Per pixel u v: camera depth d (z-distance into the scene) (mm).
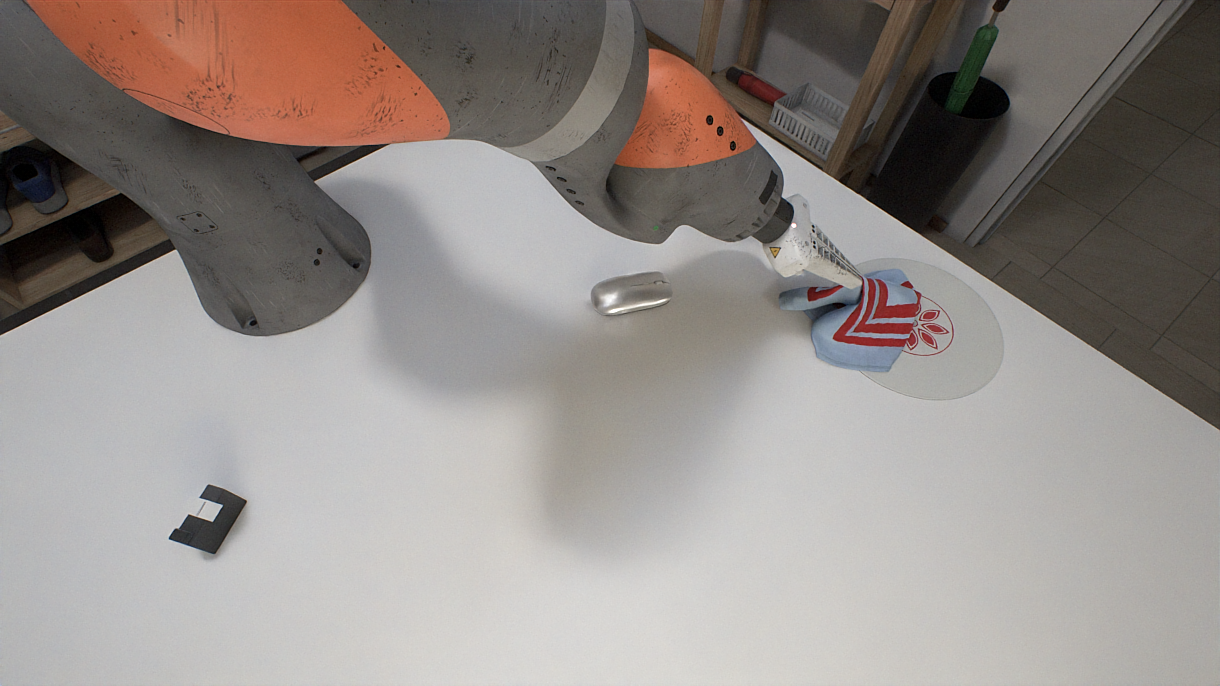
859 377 707
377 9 236
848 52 1738
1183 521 612
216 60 207
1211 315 1646
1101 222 1837
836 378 707
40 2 194
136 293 786
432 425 679
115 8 187
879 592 579
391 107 265
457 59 274
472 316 761
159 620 571
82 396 704
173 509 630
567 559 598
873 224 840
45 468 656
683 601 576
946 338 733
